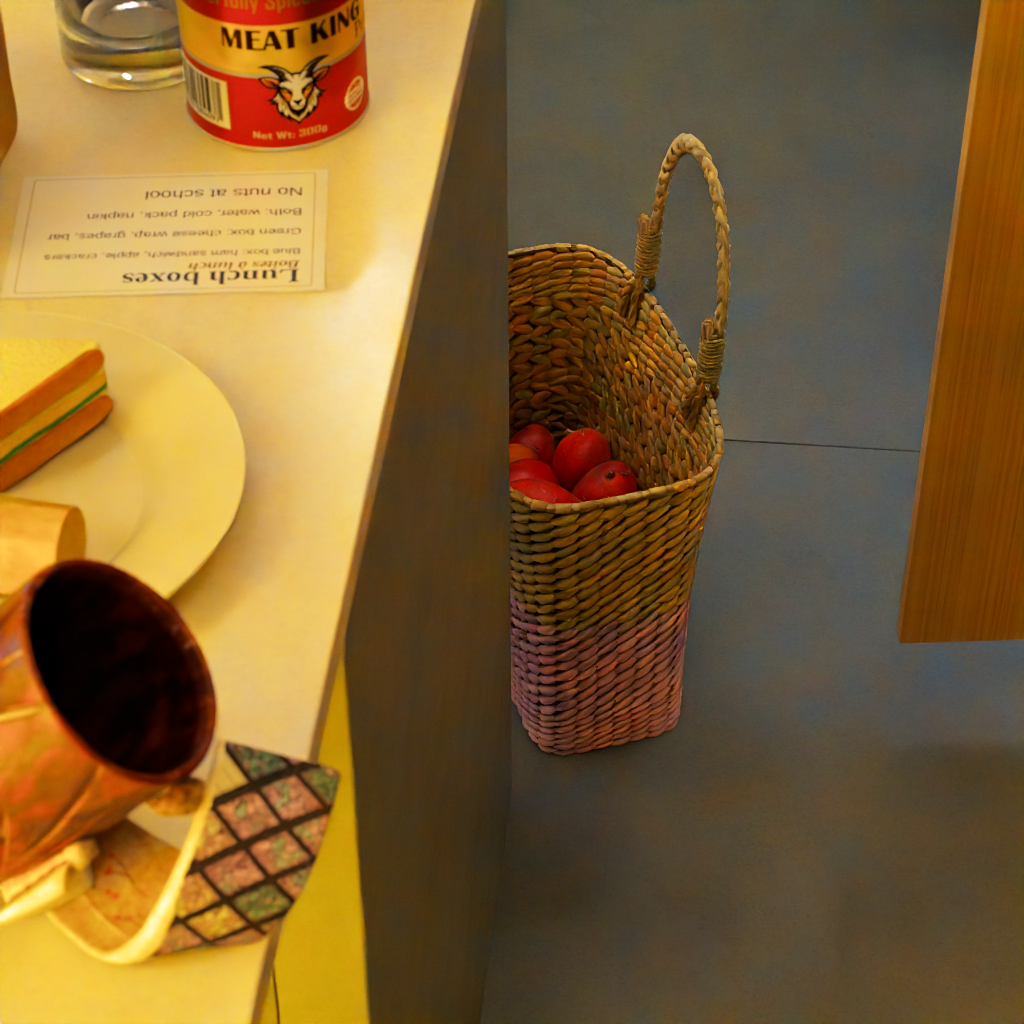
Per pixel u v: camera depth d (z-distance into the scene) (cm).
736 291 269.8
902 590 212.1
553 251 224.2
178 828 90.9
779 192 284.0
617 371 224.5
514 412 234.0
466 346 152.6
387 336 112.9
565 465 225.1
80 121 126.6
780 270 272.7
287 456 106.6
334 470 105.9
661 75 303.1
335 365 111.4
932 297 268.8
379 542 117.7
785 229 278.5
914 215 280.5
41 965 86.2
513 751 219.0
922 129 293.7
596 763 217.9
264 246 118.1
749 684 225.0
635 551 202.5
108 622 86.6
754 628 230.5
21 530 96.9
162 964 86.2
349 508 104.1
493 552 181.5
